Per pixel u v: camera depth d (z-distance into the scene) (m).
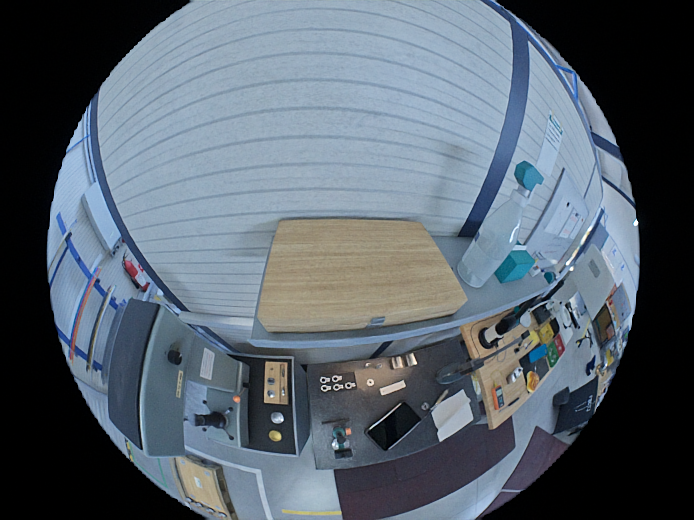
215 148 0.232
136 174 0.194
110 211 0.207
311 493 0.501
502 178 0.320
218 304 0.583
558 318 0.824
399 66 0.169
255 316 0.248
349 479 0.642
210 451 0.585
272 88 0.183
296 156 0.276
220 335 0.825
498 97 0.174
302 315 0.208
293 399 0.695
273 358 0.849
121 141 0.115
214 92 0.158
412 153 0.287
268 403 0.664
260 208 0.338
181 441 0.144
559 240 0.558
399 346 1.247
